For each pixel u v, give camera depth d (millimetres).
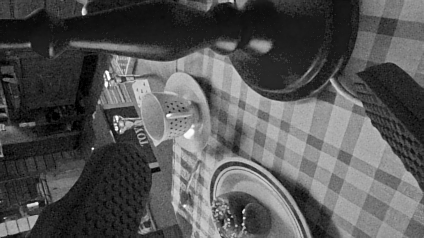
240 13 284
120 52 256
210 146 506
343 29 265
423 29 229
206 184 543
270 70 318
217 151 492
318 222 352
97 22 239
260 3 298
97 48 248
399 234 277
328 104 308
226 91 440
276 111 367
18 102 4190
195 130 520
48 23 221
